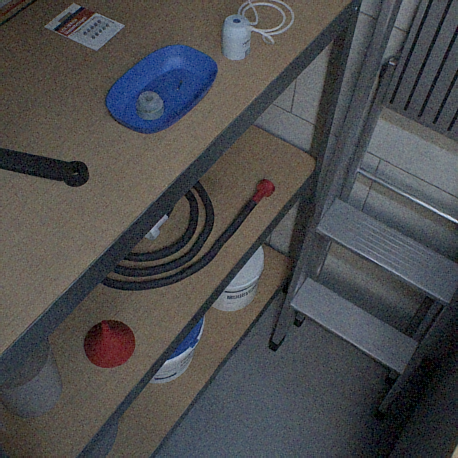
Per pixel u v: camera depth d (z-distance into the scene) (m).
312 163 1.367
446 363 1.412
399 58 1.046
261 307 1.637
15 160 0.782
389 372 1.599
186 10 0.982
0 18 0.958
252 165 1.359
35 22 0.955
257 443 1.556
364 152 1.229
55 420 1.033
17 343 0.663
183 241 1.222
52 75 0.889
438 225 1.332
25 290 0.692
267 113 1.415
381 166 1.314
